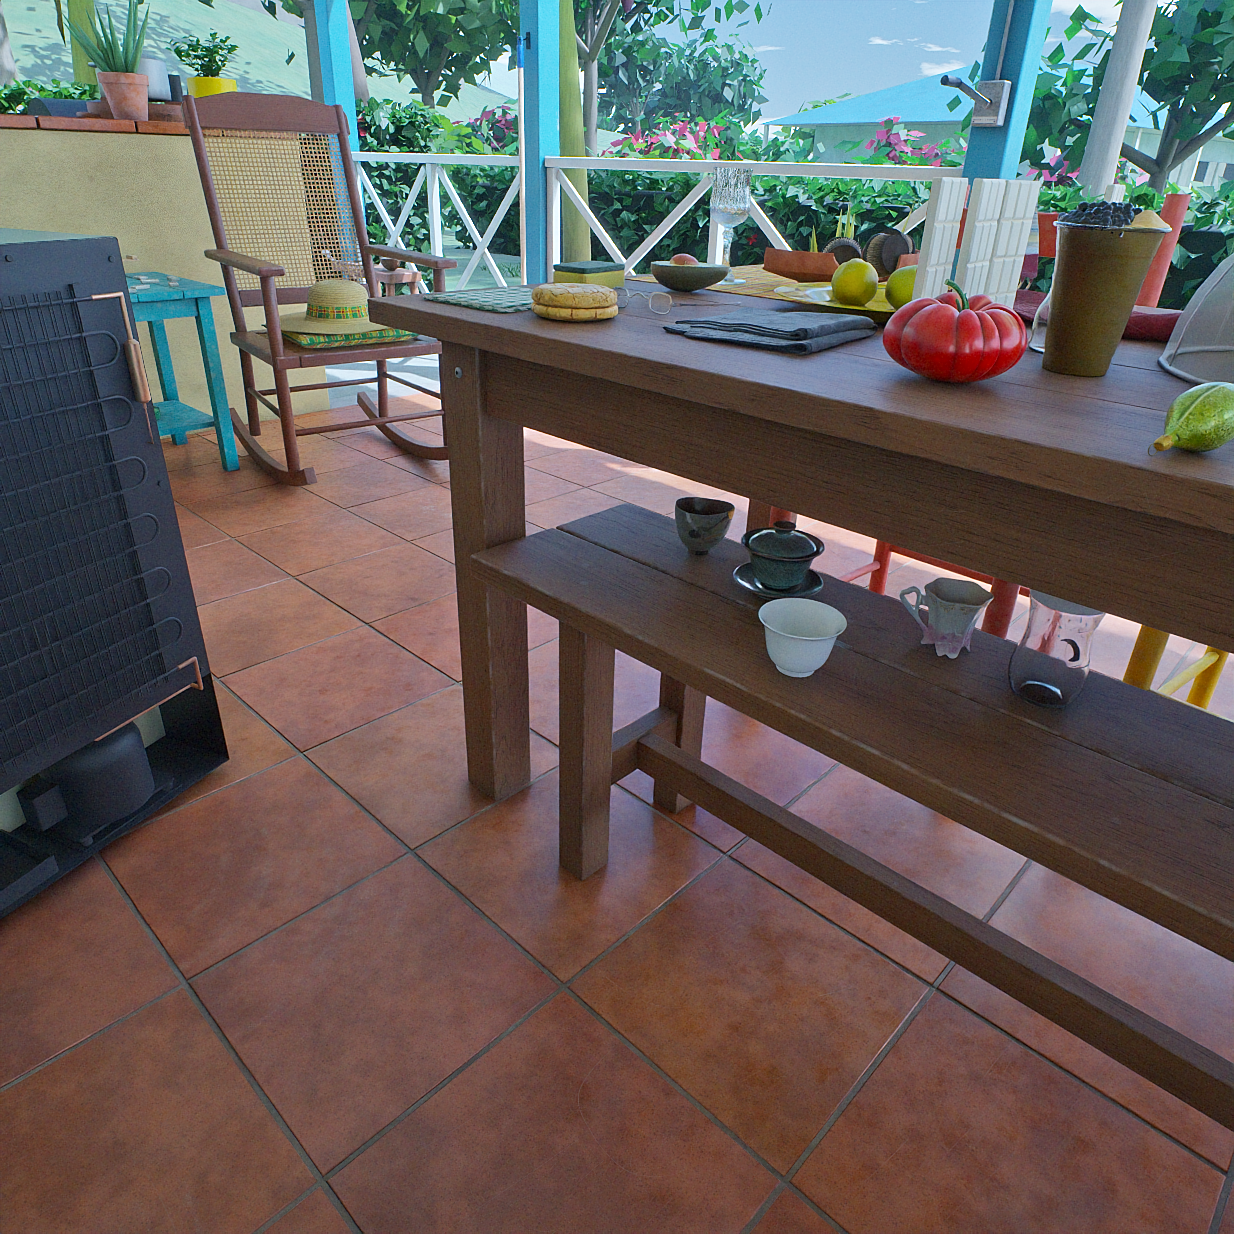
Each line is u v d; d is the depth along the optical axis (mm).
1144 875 641
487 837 1303
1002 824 703
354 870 1233
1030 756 770
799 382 730
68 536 1082
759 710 853
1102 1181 876
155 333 2822
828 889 1228
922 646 944
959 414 649
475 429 1105
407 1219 827
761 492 835
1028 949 909
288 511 2470
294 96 2669
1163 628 622
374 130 4986
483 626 1238
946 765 754
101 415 1073
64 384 1036
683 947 1129
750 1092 953
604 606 1007
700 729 1324
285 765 1441
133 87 2656
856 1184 868
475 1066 971
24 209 2555
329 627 1868
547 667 1748
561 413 999
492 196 9876
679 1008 1046
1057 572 662
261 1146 884
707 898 1206
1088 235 737
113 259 1055
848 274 1098
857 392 703
